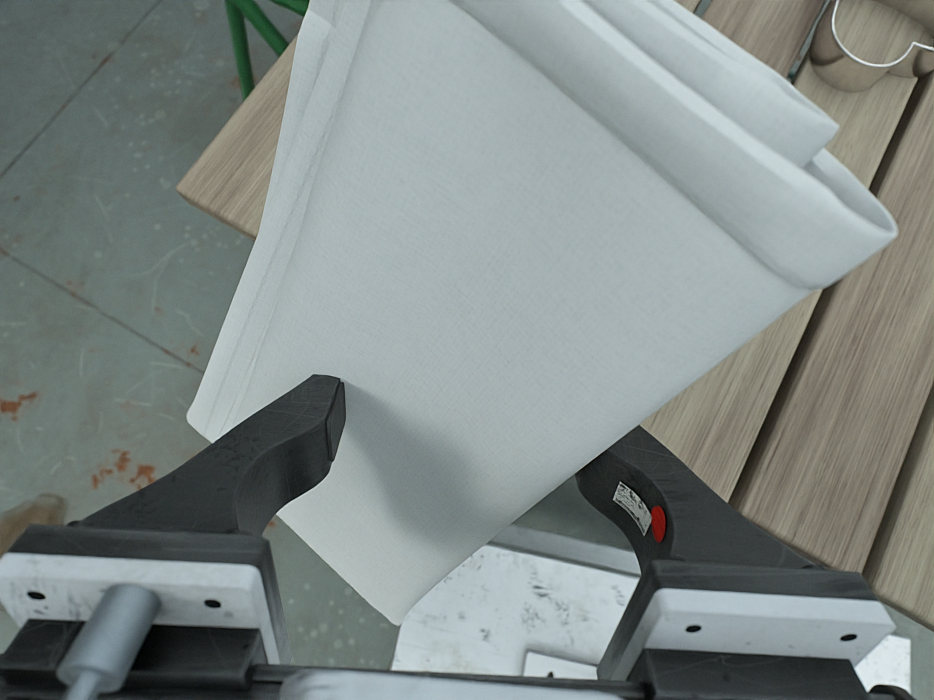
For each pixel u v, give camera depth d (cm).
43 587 8.9
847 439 27.1
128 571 9.0
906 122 32.2
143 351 100.5
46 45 116.1
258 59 116.3
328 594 91.1
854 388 27.7
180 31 117.6
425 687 7.9
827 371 27.9
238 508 11.7
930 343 28.4
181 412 97.9
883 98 32.0
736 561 11.4
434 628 47.1
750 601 9.6
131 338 101.1
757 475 26.6
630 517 14.3
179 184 29.8
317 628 89.8
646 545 13.6
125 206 107.5
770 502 26.3
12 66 114.7
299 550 92.7
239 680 9.1
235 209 29.5
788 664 10.0
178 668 9.0
